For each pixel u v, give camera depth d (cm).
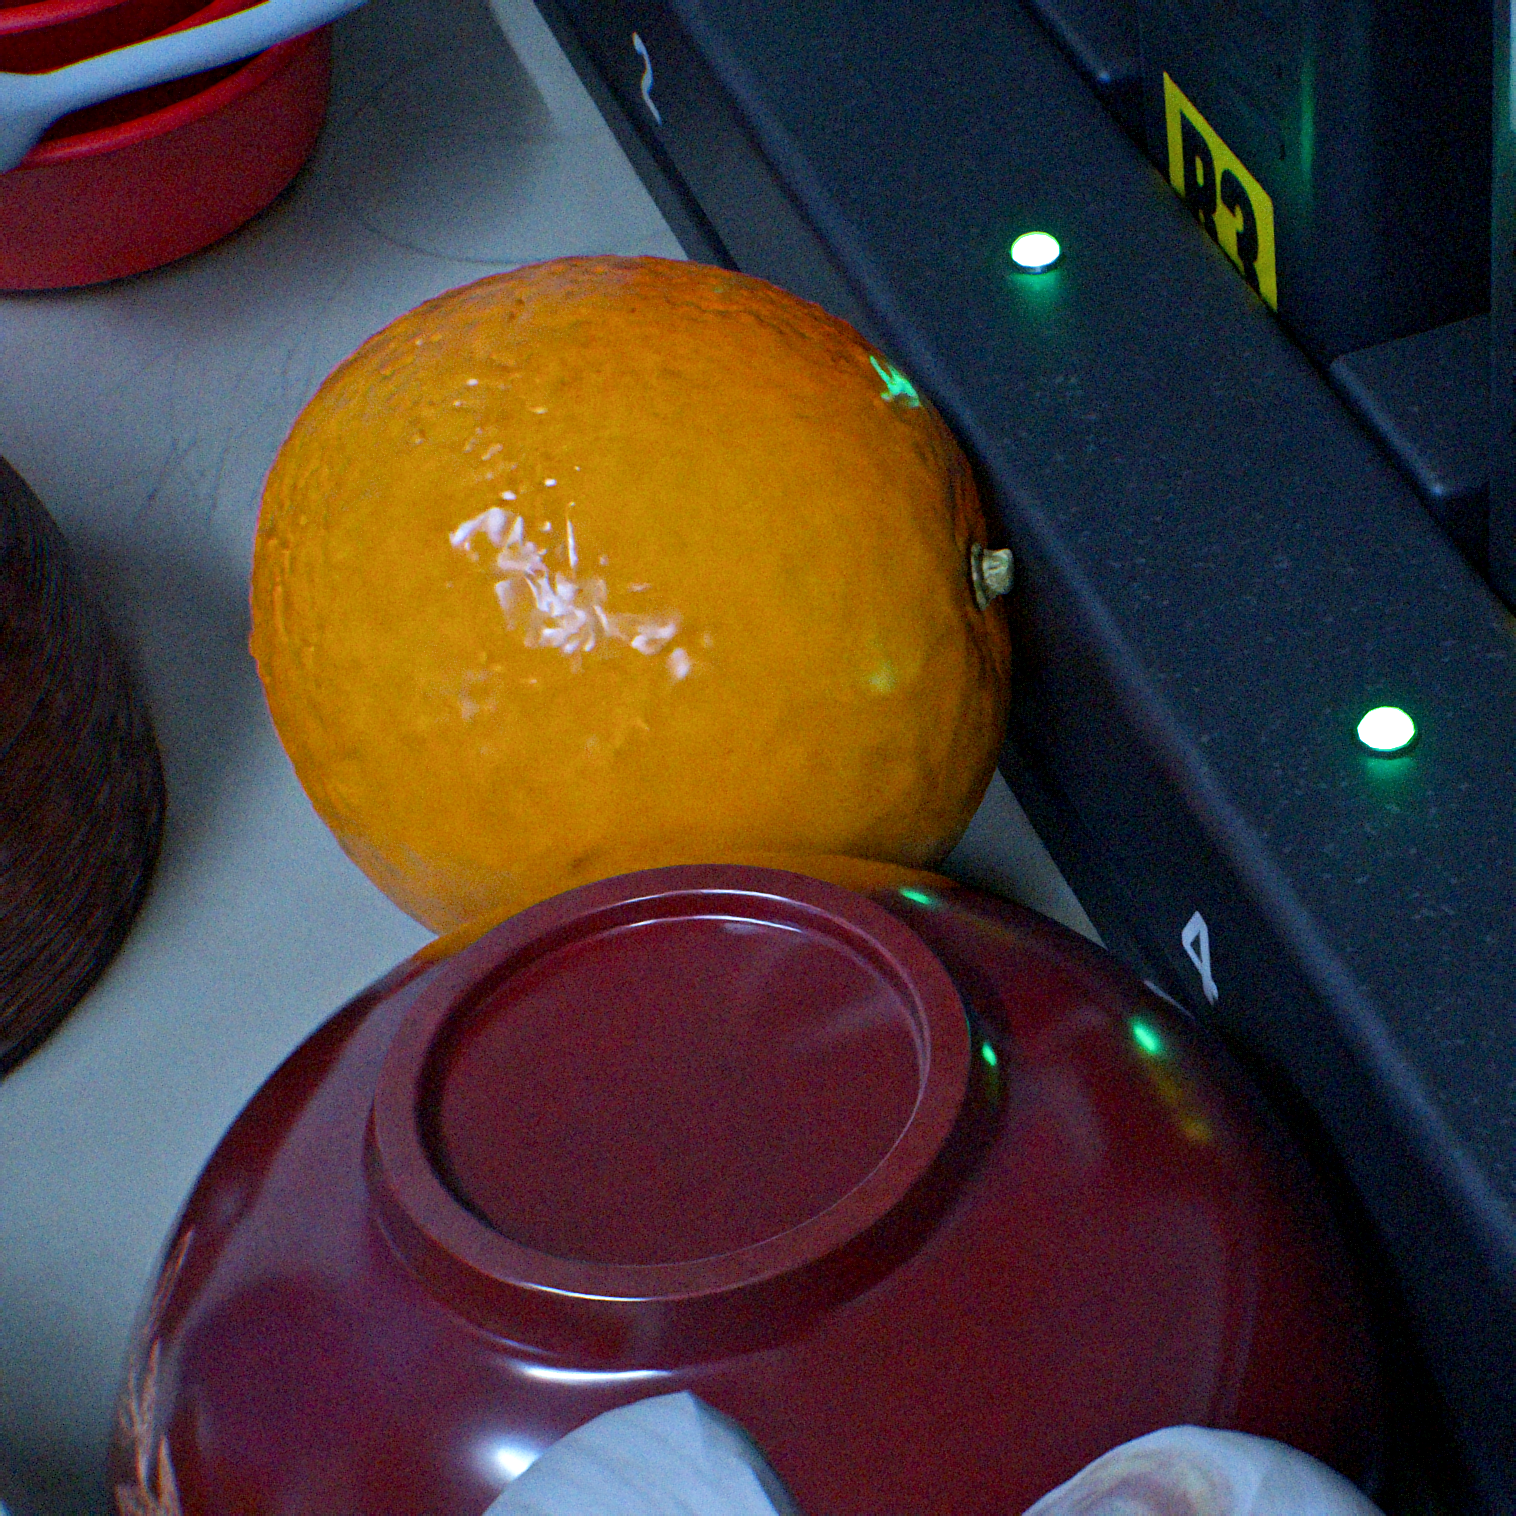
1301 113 38.4
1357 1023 32.6
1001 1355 28.7
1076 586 37.0
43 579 39.9
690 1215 28.9
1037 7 45.0
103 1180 38.5
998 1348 28.7
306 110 49.4
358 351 37.4
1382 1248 33.6
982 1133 29.5
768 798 35.5
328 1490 28.5
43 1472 35.8
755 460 35.3
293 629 36.2
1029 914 32.9
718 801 35.3
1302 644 36.1
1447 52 37.9
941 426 37.8
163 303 49.9
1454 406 38.7
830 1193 29.0
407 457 35.4
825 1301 28.3
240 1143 31.2
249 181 49.2
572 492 34.8
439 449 35.3
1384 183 38.7
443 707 35.1
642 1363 28.2
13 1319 37.2
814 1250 28.2
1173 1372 29.4
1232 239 41.6
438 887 36.4
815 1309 28.3
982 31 44.5
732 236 46.2
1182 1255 30.0
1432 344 39.5
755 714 35.1
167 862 42.0
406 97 53.4
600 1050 30.2
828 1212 28.4
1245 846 34.2
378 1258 29.2
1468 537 38.4
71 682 39.8
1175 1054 31.7
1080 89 43.5
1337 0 37.1
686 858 33.2
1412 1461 35.2
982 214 41.7
